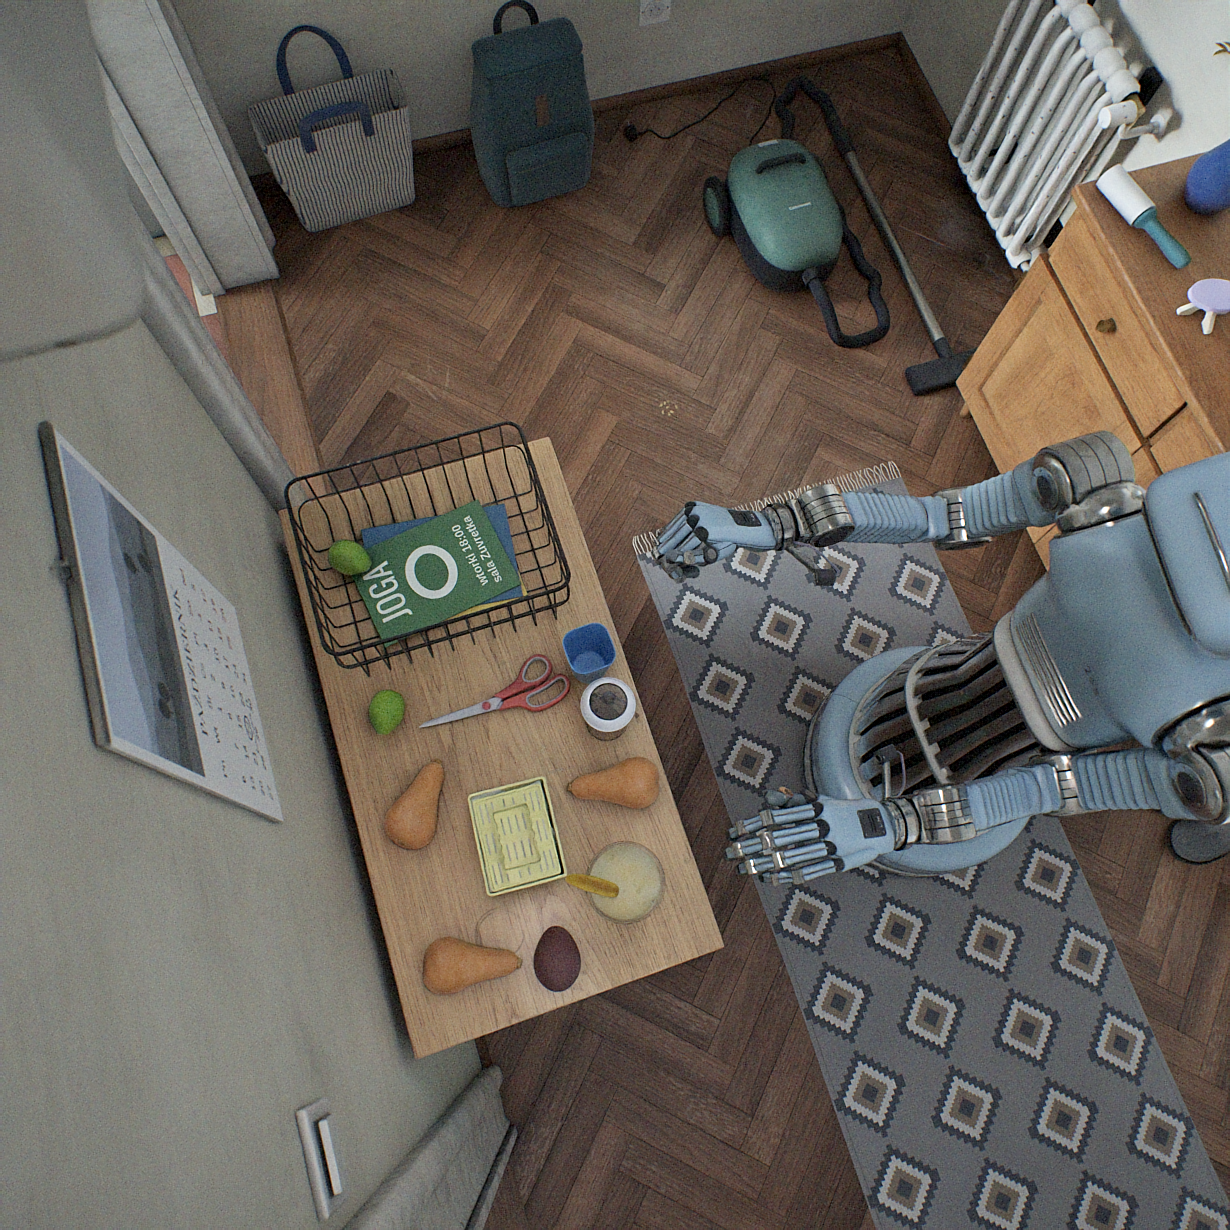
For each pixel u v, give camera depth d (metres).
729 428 2.637
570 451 2.590
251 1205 0.699
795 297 2.777
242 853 0.919
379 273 2.724
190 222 2.432
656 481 2.578
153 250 1.211
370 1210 0.917
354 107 2.360
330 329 2.662
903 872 2.193
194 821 0.818
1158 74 2.166
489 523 1.534
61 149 0.311
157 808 0.748
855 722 2.137
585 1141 2.095
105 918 0.611
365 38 2.487
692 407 2.651
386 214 2.785
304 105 2.514
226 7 2.300
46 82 0.314
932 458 2.644
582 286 2.749
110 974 0.596
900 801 1.270
